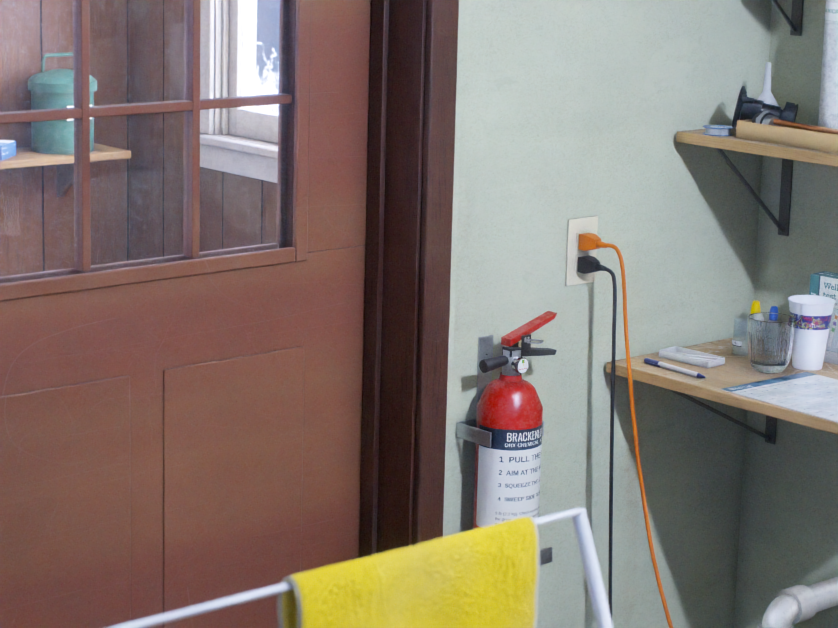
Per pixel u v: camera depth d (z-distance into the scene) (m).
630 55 3.593
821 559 3.880
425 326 3.367
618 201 3.637
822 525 3.869
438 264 3.362
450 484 3.487
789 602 3.634
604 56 3.552
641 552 3.839
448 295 3.388
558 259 3.563
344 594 1.828
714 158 3.784
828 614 3.883
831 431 3.321
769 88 3.700
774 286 3.887
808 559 3.903
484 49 3.368
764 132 3.569
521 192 3.478
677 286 3.777
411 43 3.297
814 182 3.790
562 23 3.473
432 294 3.365
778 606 3.629
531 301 3.538
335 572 1.825
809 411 3.370
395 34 3.323
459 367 3.454
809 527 3.892
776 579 3.966
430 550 1.896
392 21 3.325
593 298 3.637
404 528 3.451
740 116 3.663
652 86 3.643
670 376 3.579
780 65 3.816
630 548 3.817
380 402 3.458
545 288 3.555
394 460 3.449
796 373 3.625
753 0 3.779
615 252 3.654
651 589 3.876
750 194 3.868
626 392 3.736
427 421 3.406
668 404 3.817
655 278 3.735
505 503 3.434
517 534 1.964
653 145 3.671
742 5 3.762
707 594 3.988
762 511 3.972
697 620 3.982
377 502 3.495
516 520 1.970
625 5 3.564
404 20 3.303
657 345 3.769
